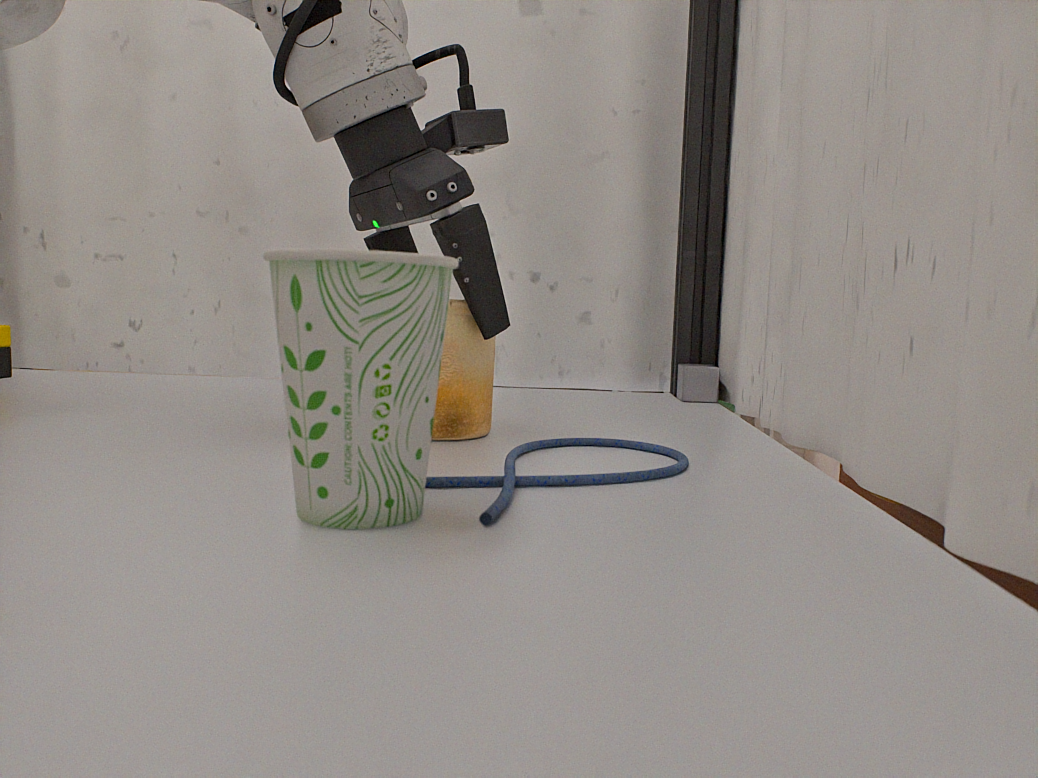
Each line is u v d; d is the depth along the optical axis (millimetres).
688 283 831
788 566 295
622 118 868
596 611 245
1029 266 287
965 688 202
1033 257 286
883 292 416
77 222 914
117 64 898
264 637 219
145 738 168
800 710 188
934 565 301
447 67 876
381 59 483
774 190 636
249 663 203
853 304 476
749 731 178
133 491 375
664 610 248
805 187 557
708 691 196
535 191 879
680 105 870
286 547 298
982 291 305
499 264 893
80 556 281
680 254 838
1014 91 292
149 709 179
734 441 573
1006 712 190
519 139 874
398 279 309
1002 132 297
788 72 615
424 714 181
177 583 258
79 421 570
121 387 780
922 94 388
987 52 310
